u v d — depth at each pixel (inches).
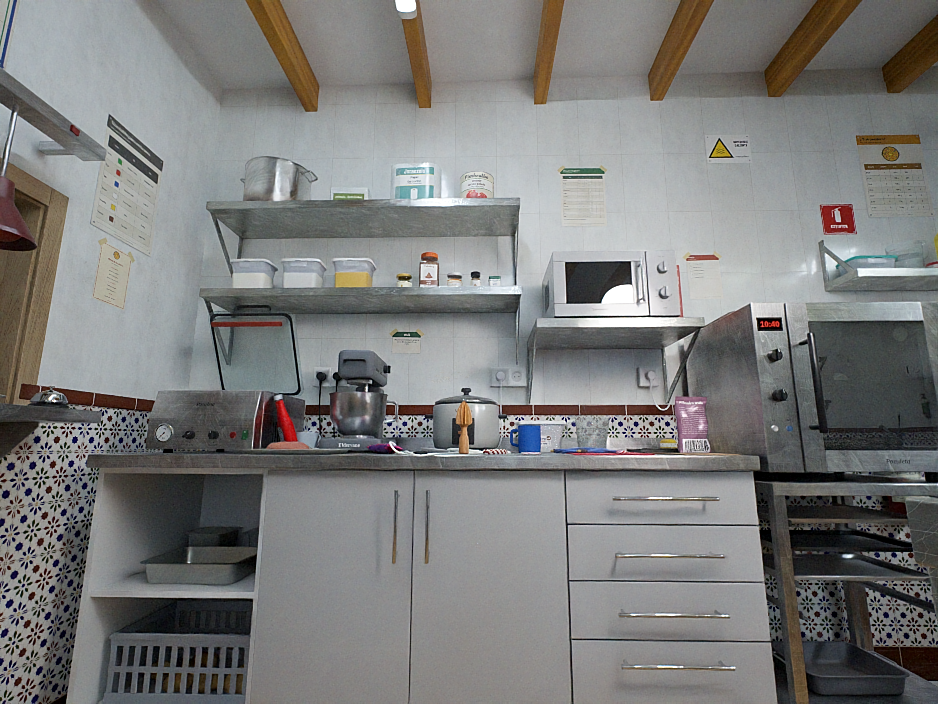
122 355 69.73
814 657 67.18
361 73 93.19
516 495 56.30
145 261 74.53
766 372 59.17
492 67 92.15
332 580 55.13
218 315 76.49
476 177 81.82
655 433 81.34
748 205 88.64
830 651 67.44
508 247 88.45
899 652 74.04
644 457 55.52
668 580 54.11
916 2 79.62
